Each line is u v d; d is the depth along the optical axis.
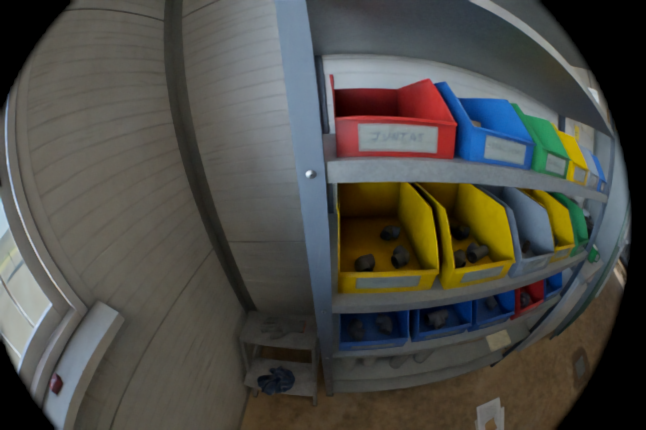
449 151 0.210
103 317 0.226
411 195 0.481
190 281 0.646
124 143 0.357
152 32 0.295
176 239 0.592
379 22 0.216
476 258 0.369
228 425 0.619
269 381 0.842
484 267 0.299
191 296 0.640
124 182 0.377
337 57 0.437
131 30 0.213
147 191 0.464
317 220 0.267
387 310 0.363
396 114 0.413
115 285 0.332
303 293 0.970
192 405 0.467
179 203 0.610
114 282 0.331
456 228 0.480
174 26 0.361
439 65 0.385
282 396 0.918
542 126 0.191
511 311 0.404
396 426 0.634
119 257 0.359
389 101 0.399
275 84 0.501
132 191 0.407
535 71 0.125
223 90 0.518
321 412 0.808
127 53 0.252
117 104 0.297
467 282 0.333
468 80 0.380
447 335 0.471
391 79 0.448
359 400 0.844
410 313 0.547
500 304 0.478
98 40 0.128
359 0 0.150
